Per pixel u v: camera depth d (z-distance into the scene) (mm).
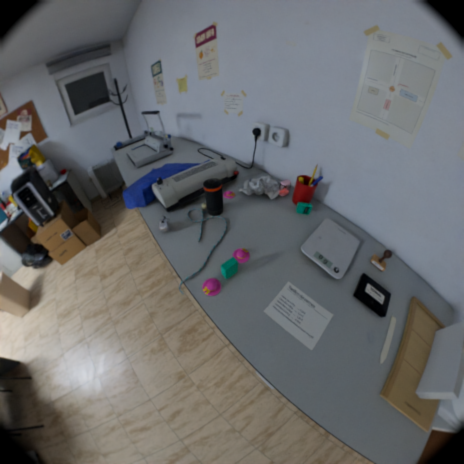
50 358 671
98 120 1564
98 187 1971
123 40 966
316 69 318
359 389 190
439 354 140
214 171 616
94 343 887
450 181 182
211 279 394
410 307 281
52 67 627
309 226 515
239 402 714
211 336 1032
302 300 352
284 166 666
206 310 346
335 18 159
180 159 900
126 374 778
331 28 190
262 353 279
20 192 741
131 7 445
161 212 574
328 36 215
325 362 250
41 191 957
